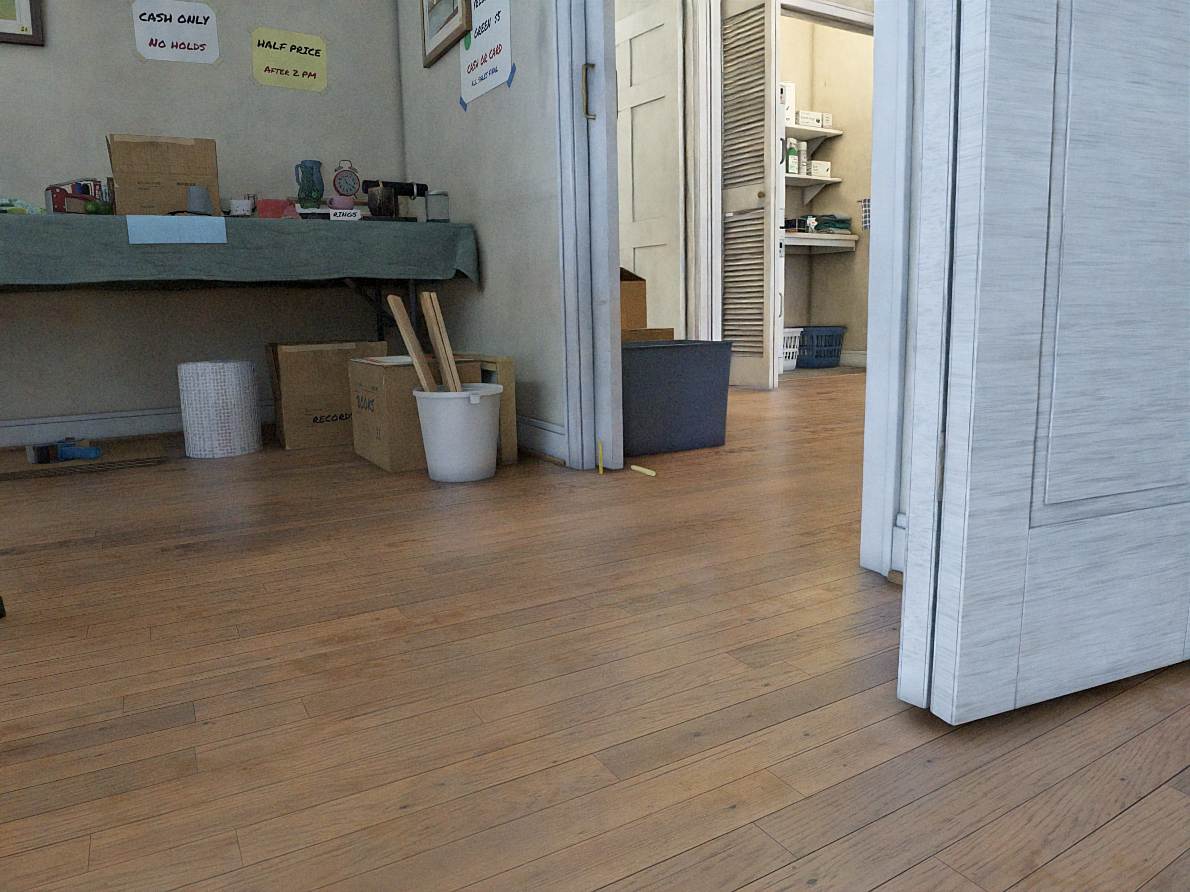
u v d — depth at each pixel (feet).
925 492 2.653
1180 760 2.447
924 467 2.645
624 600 3.990
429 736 2.740
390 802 2.367
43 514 5.978
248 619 3.829
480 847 2.158
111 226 7.097
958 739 2.630
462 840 2.189
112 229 7.104
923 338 2.592
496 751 2.639
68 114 8.878
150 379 9.673
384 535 5.245
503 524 5.455
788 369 17.310
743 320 13.761
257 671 3.263
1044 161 2.410
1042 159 2.406
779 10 12.498
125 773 2.524
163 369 9.732
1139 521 2.806
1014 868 2.008
